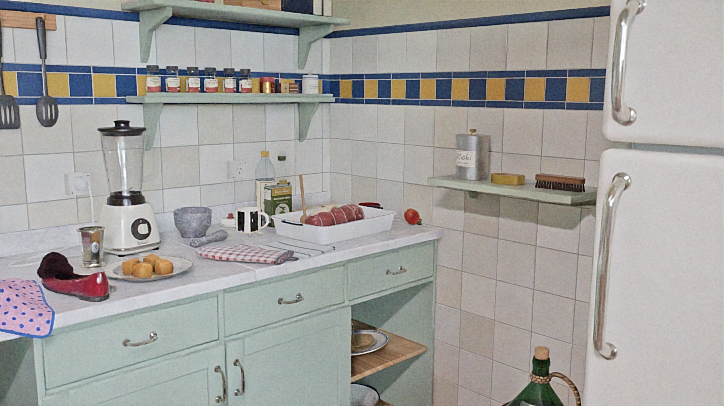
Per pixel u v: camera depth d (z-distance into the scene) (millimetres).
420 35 2382
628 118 1180
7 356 1606
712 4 1069
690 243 1137
